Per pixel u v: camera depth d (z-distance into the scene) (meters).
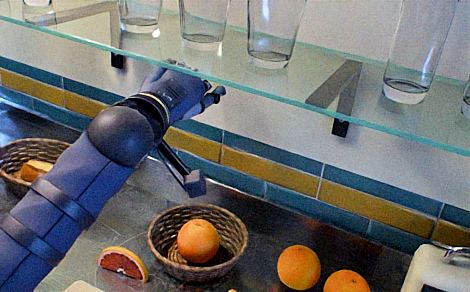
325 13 0.710
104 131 0.492
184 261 0.840
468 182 0.715
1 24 1.040
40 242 0.448
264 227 0.911
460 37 0.641
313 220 0.853
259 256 0.882
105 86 0.974
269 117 0.827
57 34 0.655
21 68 1.068
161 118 0.561
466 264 0.689
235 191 0.908
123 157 0.498
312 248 0.879
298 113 0.798
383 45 0.691
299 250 0.802
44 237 0.451
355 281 0.753
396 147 0.744
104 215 0.937
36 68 1.047
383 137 0.747
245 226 0.932
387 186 0.778
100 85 0.979
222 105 0.861
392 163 0.758
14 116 1.124
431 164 0.730
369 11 0.680
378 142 0.754
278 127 0.826
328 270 0.869
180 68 0.584
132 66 0.920
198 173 0.561
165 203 0.992
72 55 0.981
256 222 0.915
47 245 0.453
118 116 0.500
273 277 0.838
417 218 0.777
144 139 0.508
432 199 0.753
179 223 0.901
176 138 0.943
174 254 0.856
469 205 0.728
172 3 0.823
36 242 0.446
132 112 0.511
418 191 0.757
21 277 0.441
